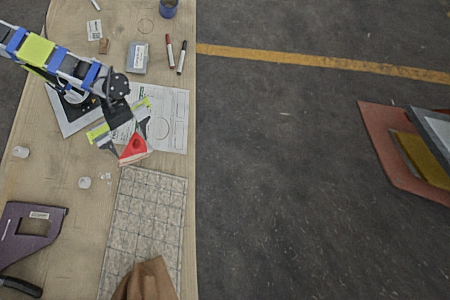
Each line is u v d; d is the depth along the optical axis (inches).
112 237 35.19
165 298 33.08
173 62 45.43
